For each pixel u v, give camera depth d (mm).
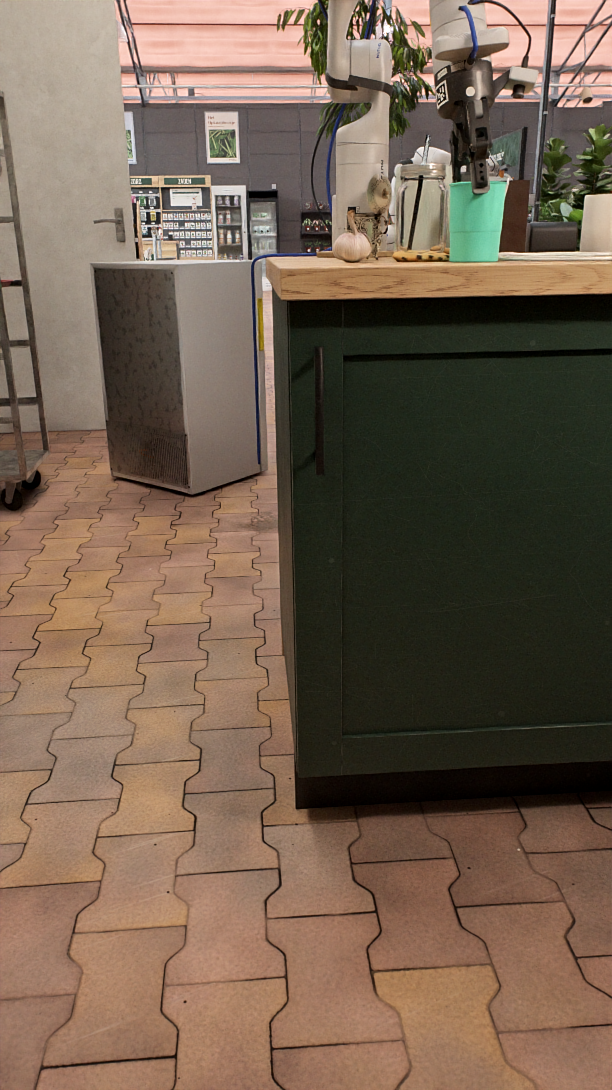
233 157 15977
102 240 3968
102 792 1474
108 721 1691
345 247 1136
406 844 1338
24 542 2706
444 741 1304
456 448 1147
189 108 15638
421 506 1173
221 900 1230
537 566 1219
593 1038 1014
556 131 16268
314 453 1119
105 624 2119
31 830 1382
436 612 1233
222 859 1311
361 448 1137
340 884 1257
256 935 1168
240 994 1078
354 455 1139
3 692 1806
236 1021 1041
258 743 1610
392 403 1118
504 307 1078
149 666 1907
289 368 1102
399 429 1132
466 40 996
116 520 2907
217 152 15926
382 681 1267
